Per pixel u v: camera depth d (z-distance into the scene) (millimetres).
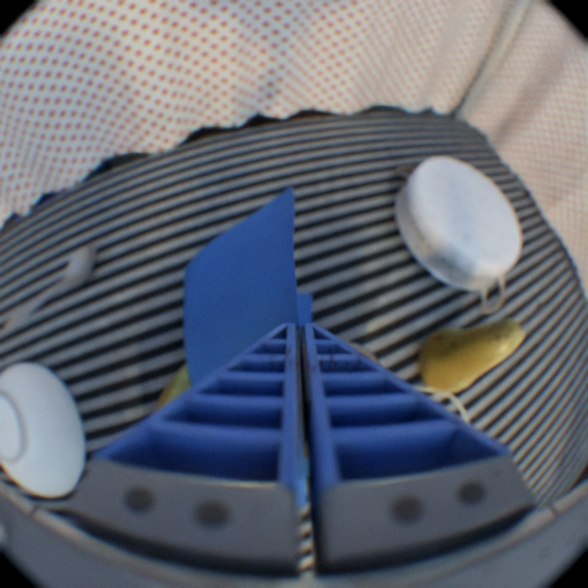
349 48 332
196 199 352
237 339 162
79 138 300
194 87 332
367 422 58
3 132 201
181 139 386
